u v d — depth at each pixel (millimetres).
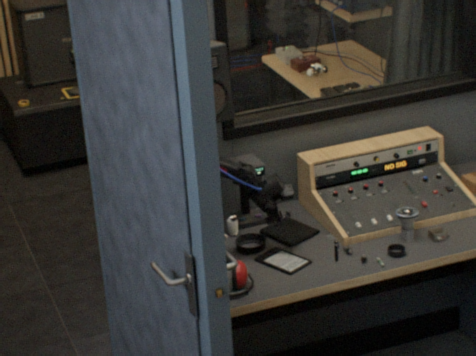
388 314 4611
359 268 3730
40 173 6504
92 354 4749
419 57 4426
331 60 5604
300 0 6552
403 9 4289
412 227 3863
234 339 4390
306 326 4488
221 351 3212
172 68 2910
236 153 4087
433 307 4679
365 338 4600
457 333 4729
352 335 4571
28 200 6180
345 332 4568
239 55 6910
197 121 2914
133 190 3455
